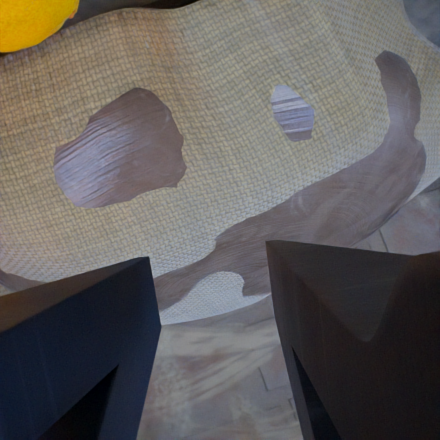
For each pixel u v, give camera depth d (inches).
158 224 15.96
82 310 2.72
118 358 3.06
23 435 2.17
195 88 14.08
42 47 14.57
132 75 14.50
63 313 2.54
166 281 18.39
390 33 17.28
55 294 2.71
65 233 15.91
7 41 11.39
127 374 3.15
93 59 14.38
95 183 15.29
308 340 2.37
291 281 2.63
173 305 20.59
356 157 16.48
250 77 14.59
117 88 14.57
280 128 15.23
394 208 20.29
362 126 15.92
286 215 17.03
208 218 16.17
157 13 13.24
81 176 15.25
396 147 17.23
